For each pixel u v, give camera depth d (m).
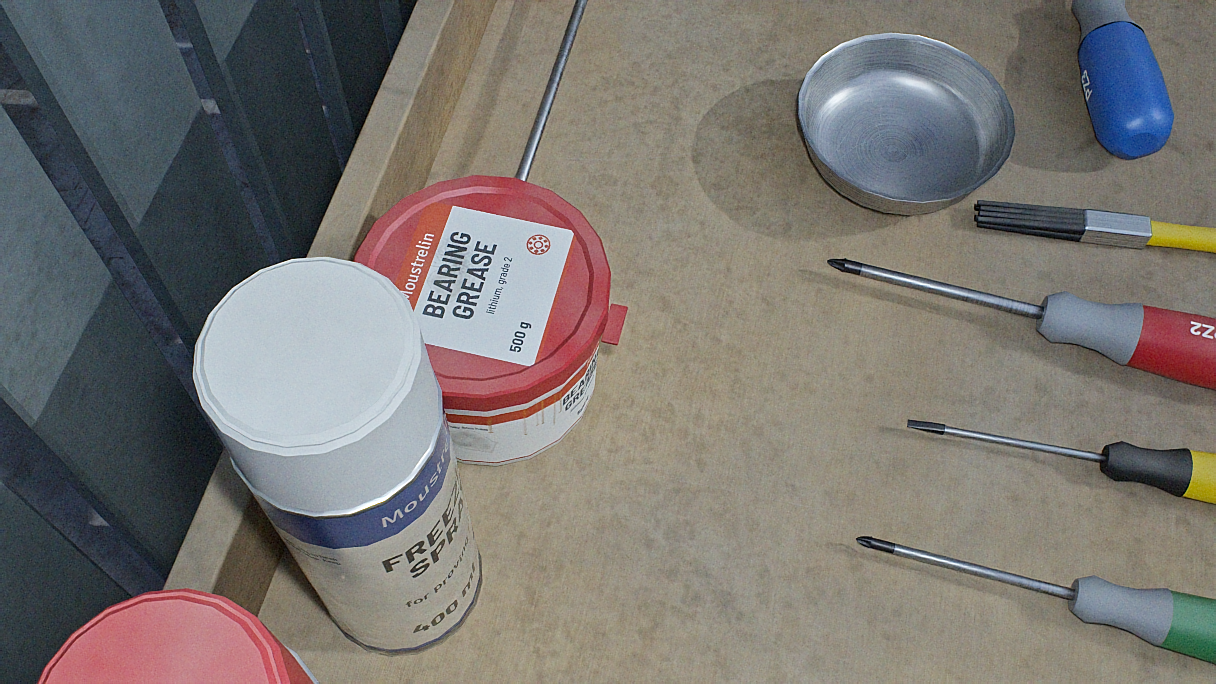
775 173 0.603
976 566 0.493
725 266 0.576
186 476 0.773
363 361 0.322
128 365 0.667
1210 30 0.655
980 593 0.499
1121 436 0.535
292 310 0.330
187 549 0.442
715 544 0.508
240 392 0.317
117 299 0.640
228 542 0.443
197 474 0.789
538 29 0.648
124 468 0.688
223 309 0.330
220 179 0.730
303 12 0.830
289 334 0.326
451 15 0.577
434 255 0.481
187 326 0.738
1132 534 0.513
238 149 0.776
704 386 0.544
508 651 0.485
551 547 0.506
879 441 0.532
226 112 0.743
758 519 0.514
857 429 0.535
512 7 0.656
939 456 0.529
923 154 0.599
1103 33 0.611
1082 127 0.620
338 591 0.415
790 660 0.485
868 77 0.614
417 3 0.576
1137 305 0.539
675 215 0.590
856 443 0.532
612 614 0.493
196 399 1.426
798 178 0.602
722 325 0.560
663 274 0.573
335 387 0.318
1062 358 0.554
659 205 0.593
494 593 0.496
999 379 0.548
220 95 0.729
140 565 1.326
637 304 0.565
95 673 0.281
